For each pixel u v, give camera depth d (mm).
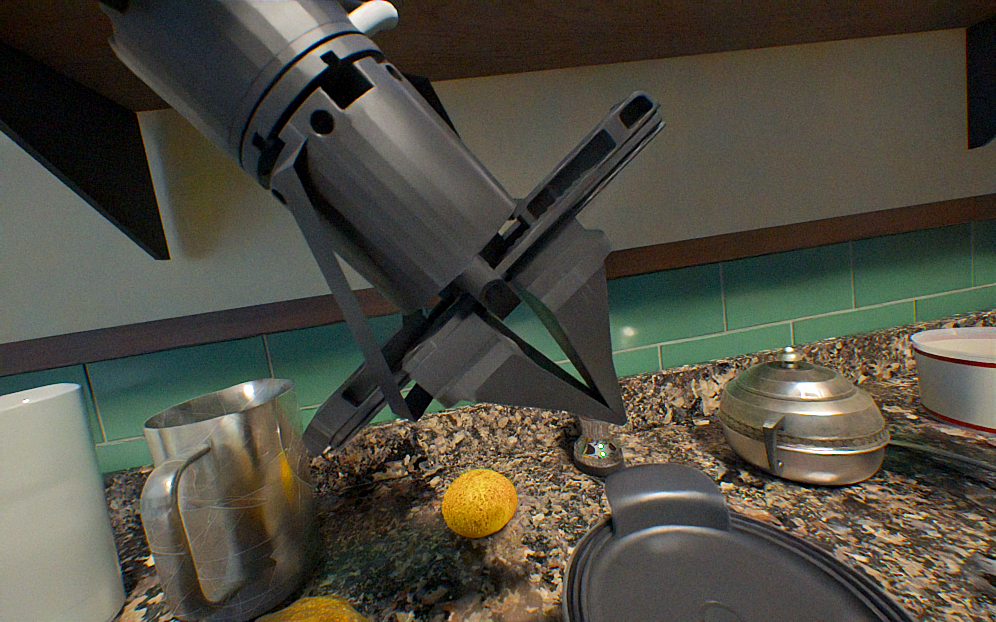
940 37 490
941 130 502
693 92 460
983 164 513
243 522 261
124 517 404
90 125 329
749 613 101
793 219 489
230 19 83
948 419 373
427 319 138
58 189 394
